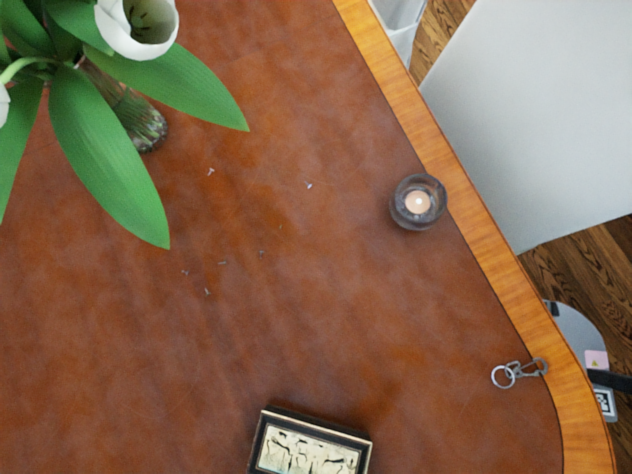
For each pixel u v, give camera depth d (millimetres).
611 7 602
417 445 649
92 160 407
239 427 674
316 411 669
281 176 747
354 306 694
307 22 799
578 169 718
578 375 650
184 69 396
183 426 681
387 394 666
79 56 597
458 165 725
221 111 397
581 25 636
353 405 666
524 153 803
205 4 824
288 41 795
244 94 782
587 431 637
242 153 761
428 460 644
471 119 892
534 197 824
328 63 780
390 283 697
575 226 777
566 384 649
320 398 672
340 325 691
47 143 794
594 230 1423
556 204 786
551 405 645
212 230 738
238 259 725
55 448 691
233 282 718
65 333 724
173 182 760
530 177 813
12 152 397
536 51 707
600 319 1371
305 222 728
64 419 698
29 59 416
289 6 809
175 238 740
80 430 692
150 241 452
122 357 709
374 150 742
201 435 676
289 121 765
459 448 644
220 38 807
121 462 678
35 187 779
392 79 764
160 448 677
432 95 981
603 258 1405
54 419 699
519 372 652
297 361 685
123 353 710
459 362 666
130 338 714
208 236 736
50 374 713
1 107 308
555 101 708
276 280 713
